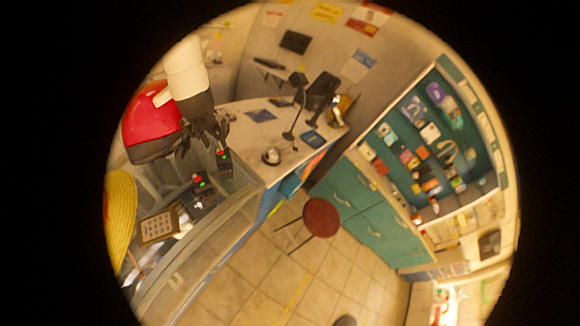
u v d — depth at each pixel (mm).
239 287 908
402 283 1942
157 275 160
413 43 362
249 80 1247
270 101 703
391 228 1294
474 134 515
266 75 1124
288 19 527
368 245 1684
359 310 1317
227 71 867
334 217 909
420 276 1621
